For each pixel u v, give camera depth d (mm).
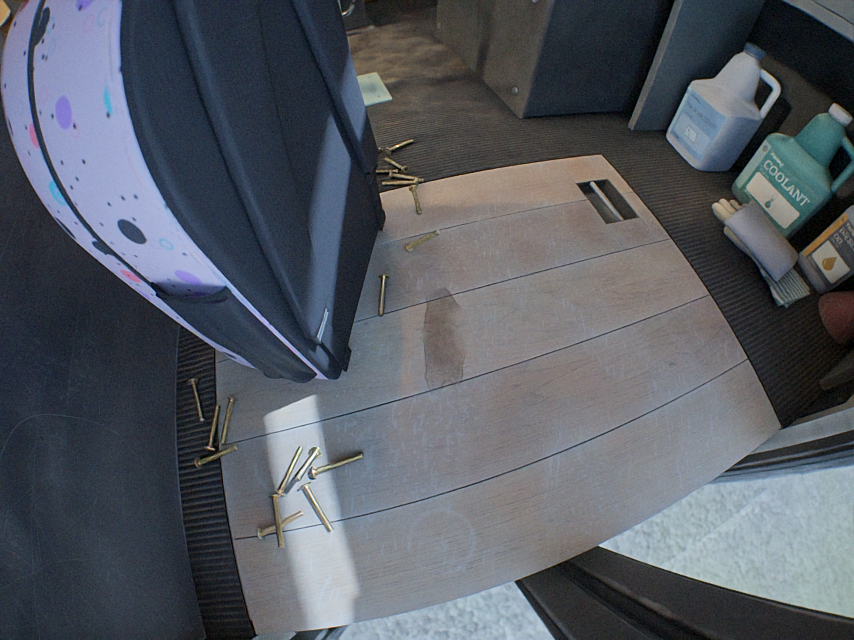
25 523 133
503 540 326
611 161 606
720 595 151
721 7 383
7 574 100
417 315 454
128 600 195
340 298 389
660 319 441
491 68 710
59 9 71
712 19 409
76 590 149
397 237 517
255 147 172
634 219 530
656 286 467
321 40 215
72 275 255
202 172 150
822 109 365
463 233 517
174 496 332
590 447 368
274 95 179
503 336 437
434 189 566
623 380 403
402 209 545
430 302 463
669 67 516
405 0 1278
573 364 416
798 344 411
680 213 540
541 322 444
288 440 381
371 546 326
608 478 350
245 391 410
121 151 113
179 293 226
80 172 120
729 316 440
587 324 441
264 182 188
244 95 150
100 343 285
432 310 457
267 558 316
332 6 213
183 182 139
